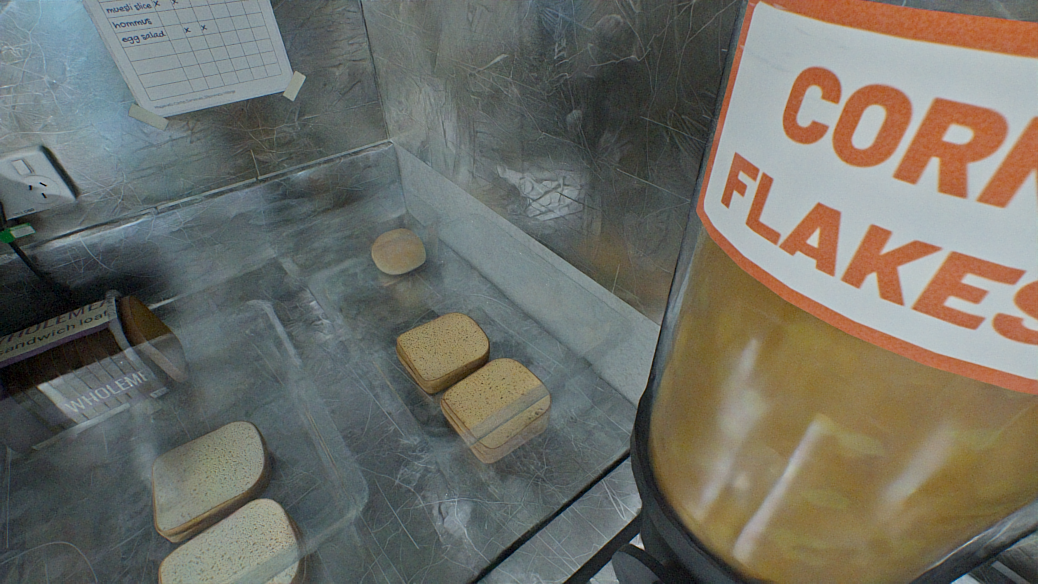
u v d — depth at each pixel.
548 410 0.562
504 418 0.555
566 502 0.520
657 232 0.452
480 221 0.756
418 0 0.623
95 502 0.535
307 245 0.904
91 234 0.691
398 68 0.756
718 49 0.332
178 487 0.515
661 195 0.429
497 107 0.580
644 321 0.528
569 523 0.501
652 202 0.441
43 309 0.700
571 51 0.444
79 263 0.698
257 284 0.828
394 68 0.768
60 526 0.515
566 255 0.593
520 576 0.464
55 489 0.548
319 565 0.477
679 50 0.356
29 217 0.656
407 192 0.971
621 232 0.493
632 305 0.529
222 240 0.805
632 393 0.609
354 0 0.763
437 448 0.573
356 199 0.917
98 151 0.665
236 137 0.760
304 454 0.573
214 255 0.809
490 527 0.500
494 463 0.556
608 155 0.462
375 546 0.489
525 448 0.569
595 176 0.489
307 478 0.549
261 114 0.765
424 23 0.635
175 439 0.594
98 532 0.509
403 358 0.665
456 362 0.640
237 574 0.435
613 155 0.456
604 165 0.472
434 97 0.700
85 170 0.667
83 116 0.637
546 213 0.590
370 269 0.851
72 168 0.658
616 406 0.611
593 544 0.484
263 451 0.546
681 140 0.388
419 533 0.498
